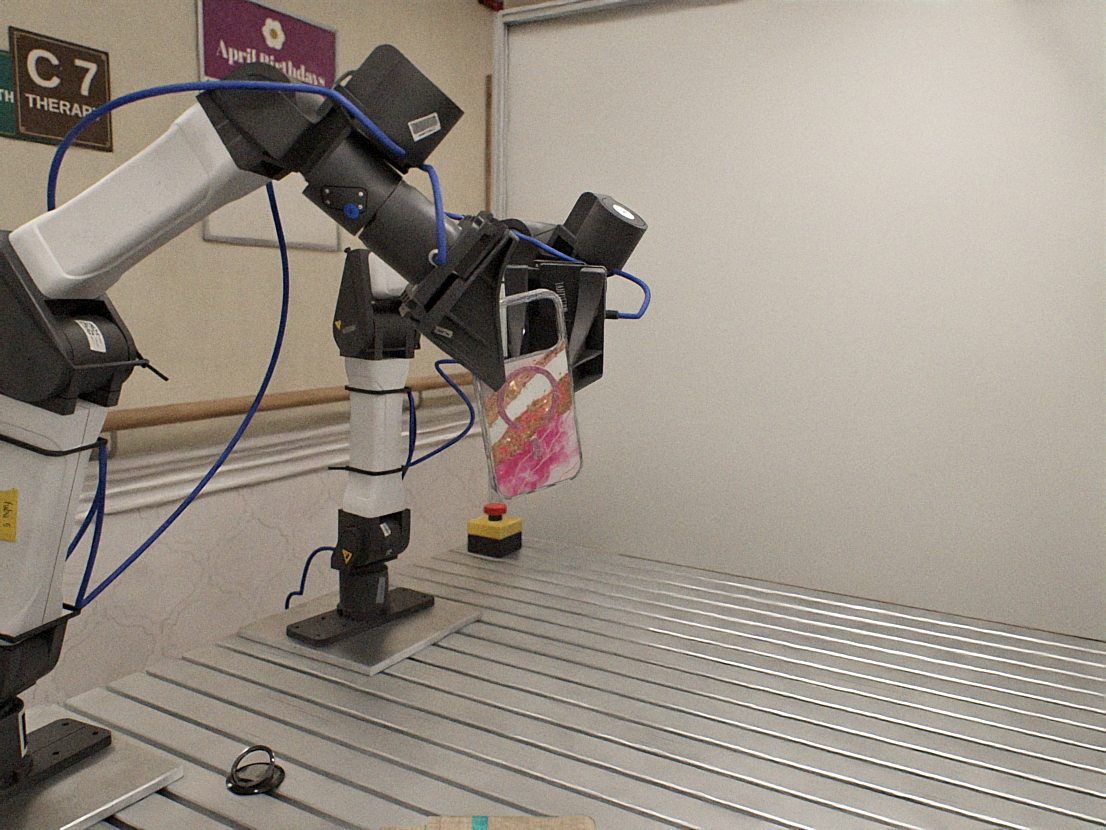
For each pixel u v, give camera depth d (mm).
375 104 599
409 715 901
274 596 2209
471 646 1082
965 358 1186
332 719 889
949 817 739
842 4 1218
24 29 1578
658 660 1050
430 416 2672
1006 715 926
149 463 1841
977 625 1186
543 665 1030
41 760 761
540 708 922
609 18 1395
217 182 618
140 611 1879
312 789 763
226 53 1952
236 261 2027
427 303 666
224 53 1947
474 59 2762
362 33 2322
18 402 652
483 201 2868
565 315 796
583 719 899
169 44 1832
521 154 1502
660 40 1357
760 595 1290
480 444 2964
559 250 895
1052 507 1152
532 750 836
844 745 856
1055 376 1135
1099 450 1119
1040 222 1126
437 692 954
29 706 1685
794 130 1269
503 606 1224
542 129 1477
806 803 756
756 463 1349
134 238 637
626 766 810
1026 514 1168
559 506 1537
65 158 1662
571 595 1275
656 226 1392
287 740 846
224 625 2079
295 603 2275
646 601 1259
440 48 2610
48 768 751
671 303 1392
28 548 677
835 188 1248
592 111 1427
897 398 1236
